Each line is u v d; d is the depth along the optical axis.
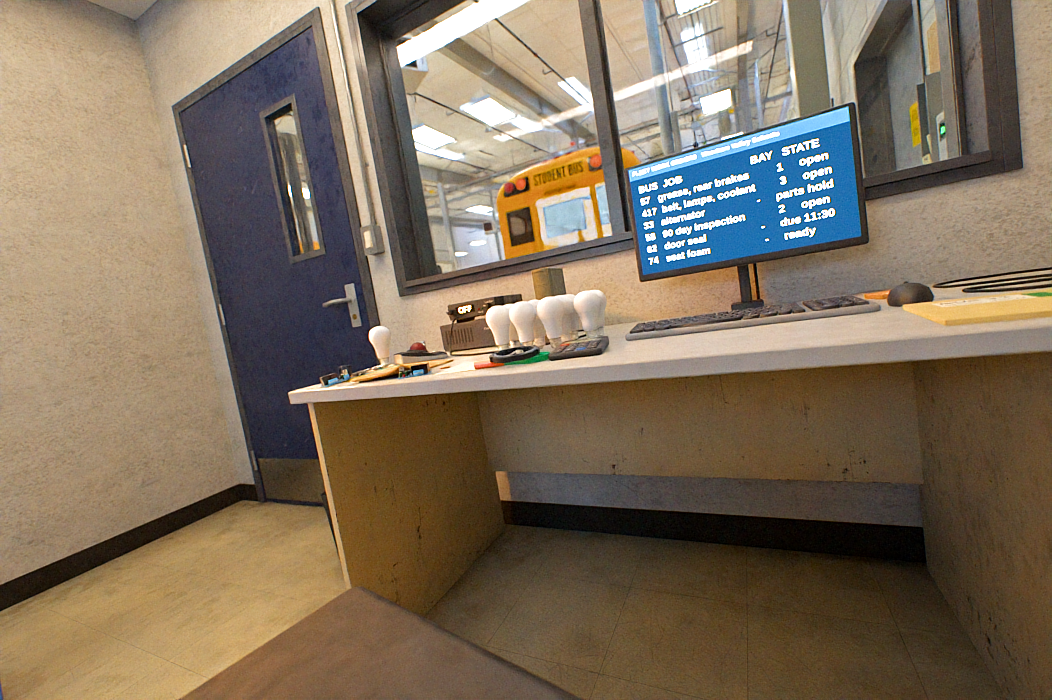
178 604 1.573
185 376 2.388
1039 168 0.978
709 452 1.309
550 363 0.783
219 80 2.122
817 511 1.270
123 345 2.167
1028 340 0.469
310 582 1.574
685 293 1.342
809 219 1.047
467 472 1.550
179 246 2.431
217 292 2.376
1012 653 0.758
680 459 1.350
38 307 1.922
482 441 1.653
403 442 1.292
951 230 1.057
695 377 1.295
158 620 1.494
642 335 0.911
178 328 2.383
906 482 1.108
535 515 1.693
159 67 2.334
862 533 1.225
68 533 1.928
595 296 0.988
